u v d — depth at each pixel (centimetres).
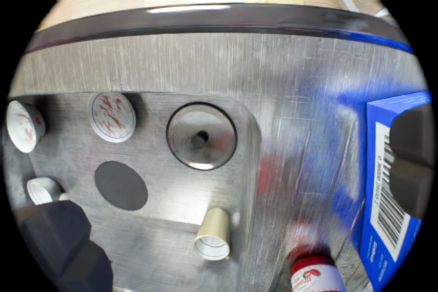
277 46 15.2
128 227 50.8
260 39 15.2
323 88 15.9
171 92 18.2
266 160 19.3
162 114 39.2
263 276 26.5
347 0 64.1
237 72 16.5
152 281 37.5
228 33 15.4
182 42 16.1
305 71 15.6
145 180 46.6
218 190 44.5
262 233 23.2
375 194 16.8
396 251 13.4
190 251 45.0
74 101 41.0
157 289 36.0
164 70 17.3
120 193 50.2
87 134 44.0
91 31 16.1
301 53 15.1
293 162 19.0
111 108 39.7
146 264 41.1
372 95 15.4
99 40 16.9
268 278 26.6
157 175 45.5
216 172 42.7
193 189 45.5
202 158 41.3
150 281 37.4
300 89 16.3
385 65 14.3
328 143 17.7
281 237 23.0
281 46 15.2
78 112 42.0
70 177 50.6
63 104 41.8
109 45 17.0
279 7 13.6
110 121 41.0
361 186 18.9
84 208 54.2
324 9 13.1
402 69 14.1
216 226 40.2
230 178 42.8
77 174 49.7
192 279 38.5
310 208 20.8
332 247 22.6
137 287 36.0
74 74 18.6
